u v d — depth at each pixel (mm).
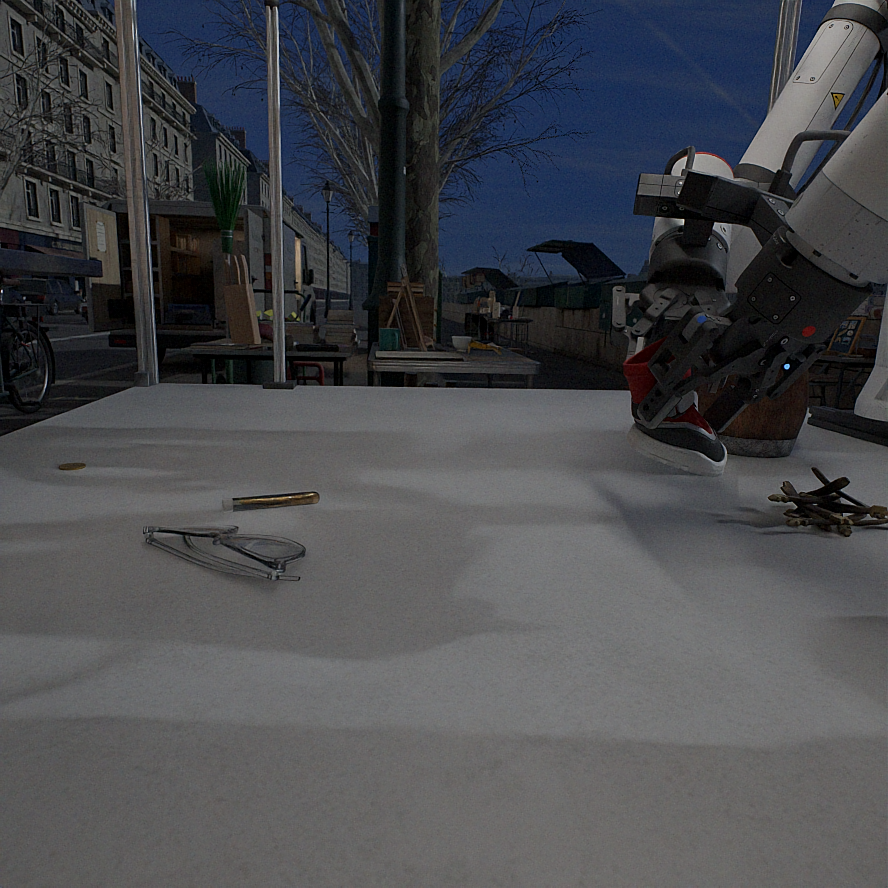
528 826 236
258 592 415
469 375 8715
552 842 229
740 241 727
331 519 557
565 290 12321
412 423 1005
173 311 8024
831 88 808
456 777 259
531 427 1002
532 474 725
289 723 289
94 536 502
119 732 279
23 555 462
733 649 363
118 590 412
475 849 225
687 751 278
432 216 4455
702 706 310
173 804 241
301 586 426
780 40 1349
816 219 425
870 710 311
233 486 644
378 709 300
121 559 460
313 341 2960
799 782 262
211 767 260
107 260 7325
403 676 327
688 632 381
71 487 625
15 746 269
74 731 279
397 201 3697
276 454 781
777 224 479
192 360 9578
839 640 377
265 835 228
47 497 593
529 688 320
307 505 592
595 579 451
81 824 230
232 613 387
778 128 823
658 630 382
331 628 373
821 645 370
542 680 328
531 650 356
